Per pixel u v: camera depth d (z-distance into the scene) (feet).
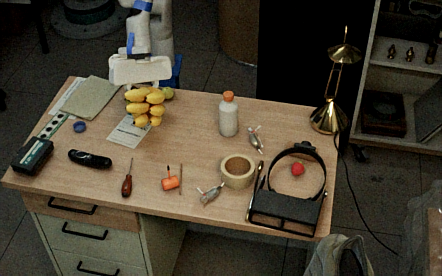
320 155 5.275
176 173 5.100
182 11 11.977
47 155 5.145
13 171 5.102
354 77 7.551
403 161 8.684
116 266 6.043
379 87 9.083
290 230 4.593
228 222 4.701
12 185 5.017
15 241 7.507
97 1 11.324
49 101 9.742
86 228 5.604
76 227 5.635
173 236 6.739
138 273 6.047
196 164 5.184
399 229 7.706
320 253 4.031
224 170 4.915
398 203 8.055
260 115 5.688
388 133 8.219
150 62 5.249
